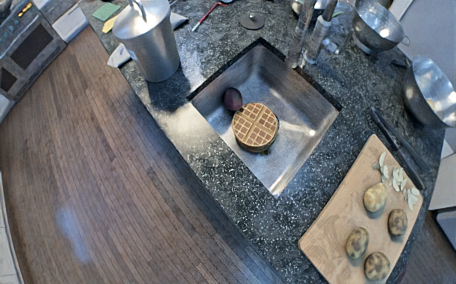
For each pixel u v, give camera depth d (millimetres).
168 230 1279
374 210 372
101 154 1491
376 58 595
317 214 430
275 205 443
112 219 1307
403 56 606
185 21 674
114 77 1773
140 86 576
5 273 898
